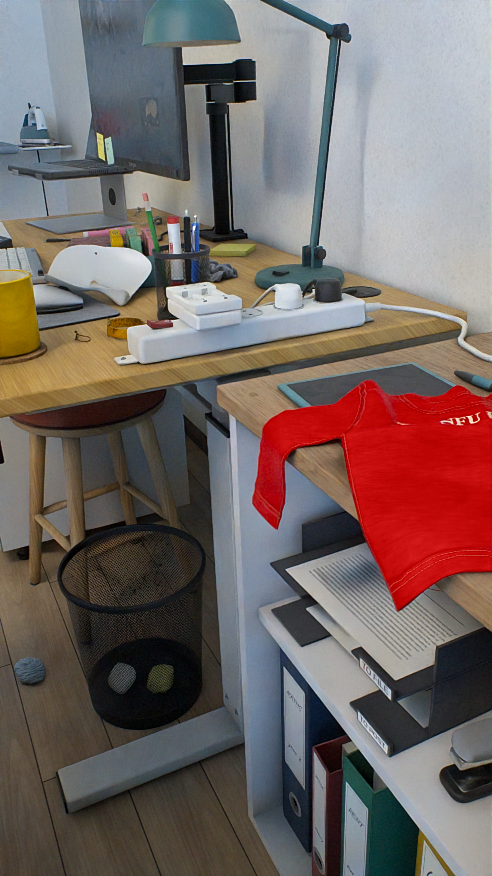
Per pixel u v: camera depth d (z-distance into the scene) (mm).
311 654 846
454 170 1067
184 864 1086
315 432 665
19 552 1825
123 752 1223
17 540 1764
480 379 767
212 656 1485
